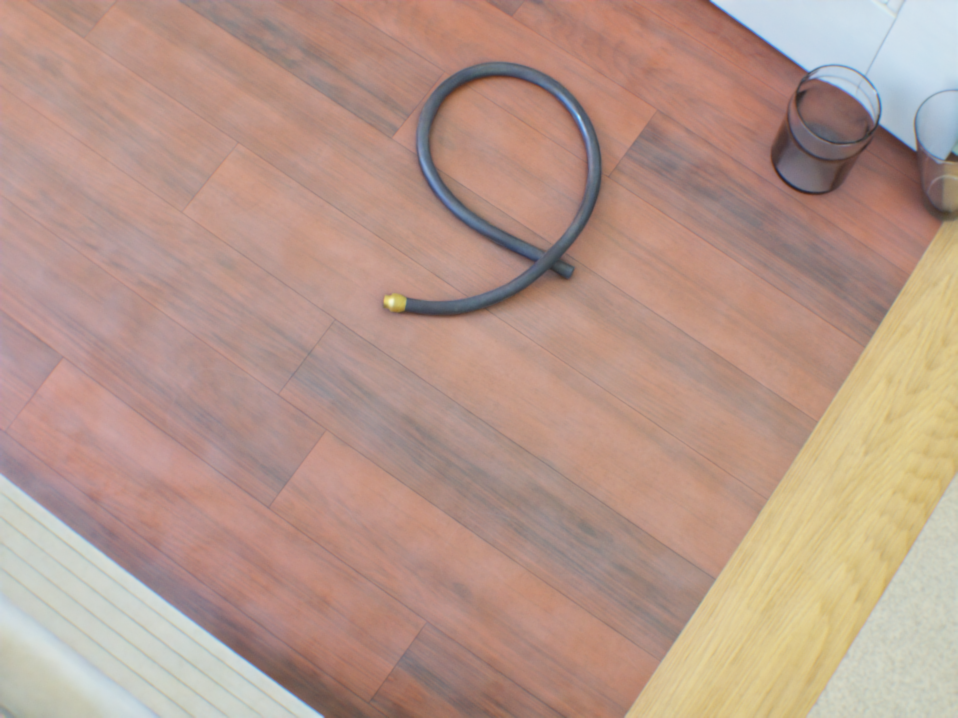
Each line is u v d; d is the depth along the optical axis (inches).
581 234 65.52
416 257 64.95
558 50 68.04
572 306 64.57
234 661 31.82
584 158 66.55
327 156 66.16
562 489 62.29
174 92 66.81
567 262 65.13
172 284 64.22
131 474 61.80
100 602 31.89
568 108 66.82
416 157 66.29
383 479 62.14
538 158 66.47
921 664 60.66
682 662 60.27
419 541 61.46
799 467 62.80
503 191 65.97
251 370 63.26
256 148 66.16
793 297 65.05
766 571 61.45
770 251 65.62
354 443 62.53
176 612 32.15
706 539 61.89
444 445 62.64
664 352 64.13
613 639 60.58
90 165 65.67
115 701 14.15
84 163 65.69
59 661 14.20
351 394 63.12
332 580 60.87
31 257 64.35
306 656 59.95
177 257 64.58
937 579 61.70
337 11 68.24
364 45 67.78
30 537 32.24
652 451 62.88
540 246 65.30
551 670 60.14
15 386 62.68
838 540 61.92
